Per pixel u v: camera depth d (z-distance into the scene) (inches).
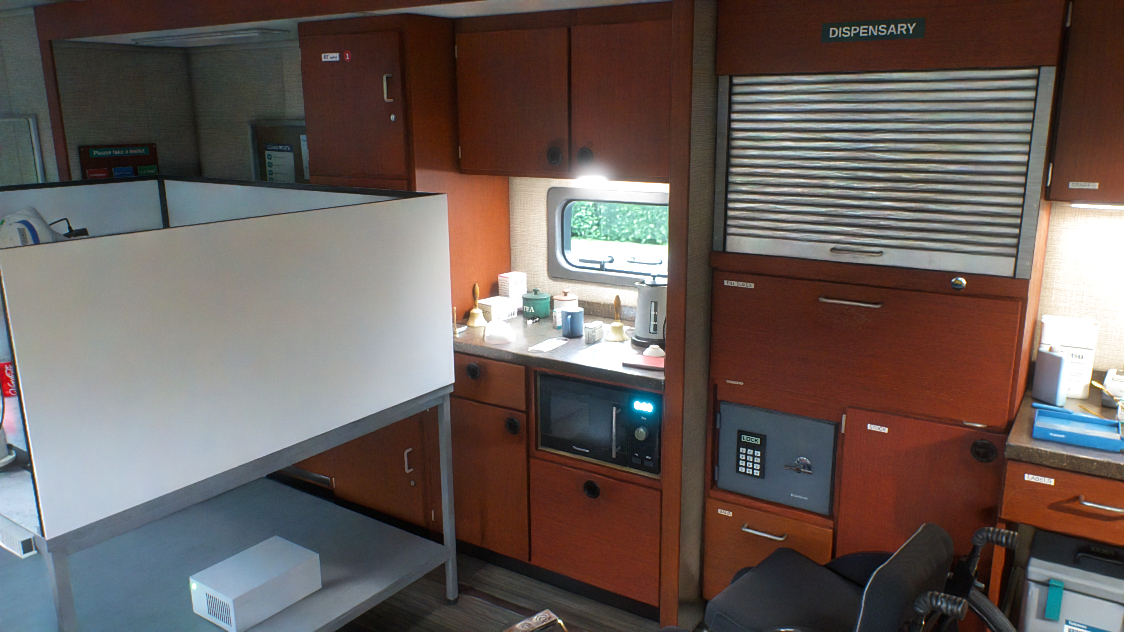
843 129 91.52
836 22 88.48
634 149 109.08
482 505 123.70
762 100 95.66
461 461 124.22
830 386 96.78
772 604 80.82
